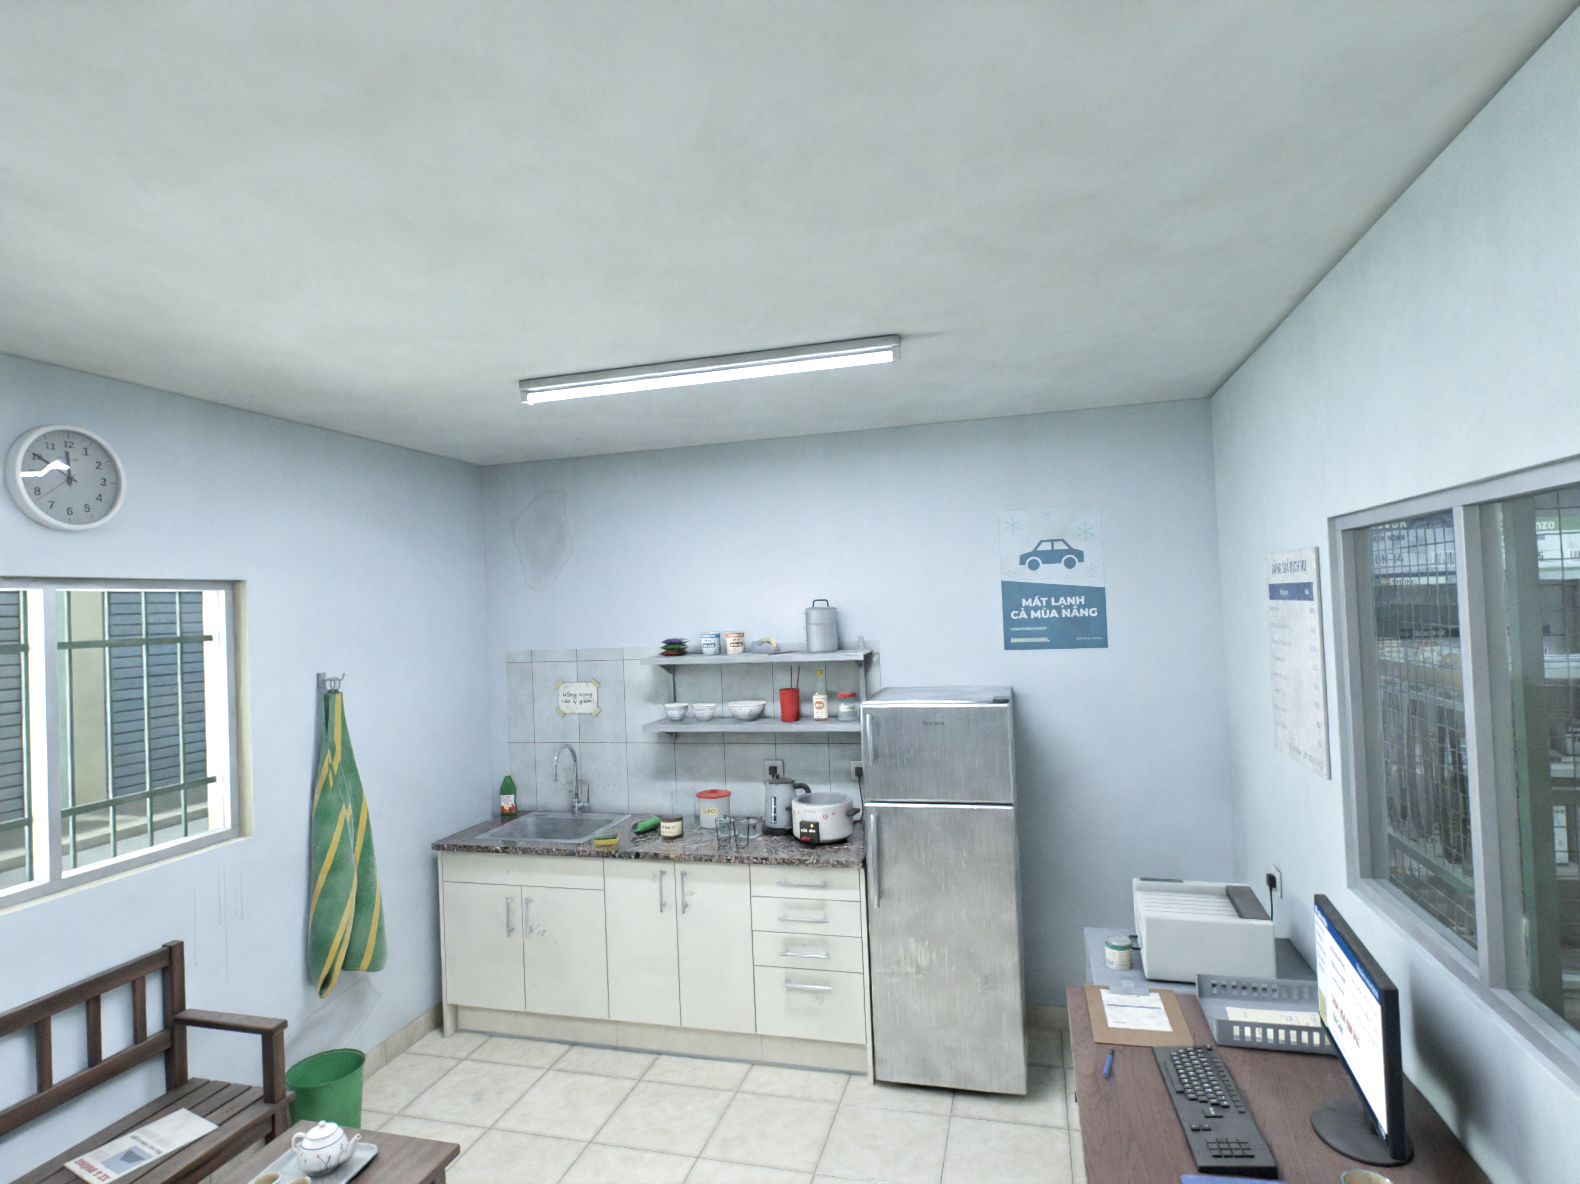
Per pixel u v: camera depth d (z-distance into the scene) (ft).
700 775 13.310
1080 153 4.928
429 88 4.071
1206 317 8.020
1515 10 3.811
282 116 4.242
